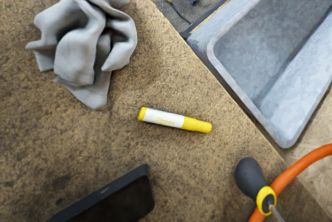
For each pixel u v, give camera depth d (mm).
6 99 172
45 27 167
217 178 240
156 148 216
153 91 224
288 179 263
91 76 188
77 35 170
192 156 231
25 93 177
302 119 485
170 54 238
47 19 169
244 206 249
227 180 245
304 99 533
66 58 173
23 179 169
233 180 248
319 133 490
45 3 194
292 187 285
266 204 205
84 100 193
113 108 205
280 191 256
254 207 255
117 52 187
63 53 173
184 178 224
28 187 169
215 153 244
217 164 243
